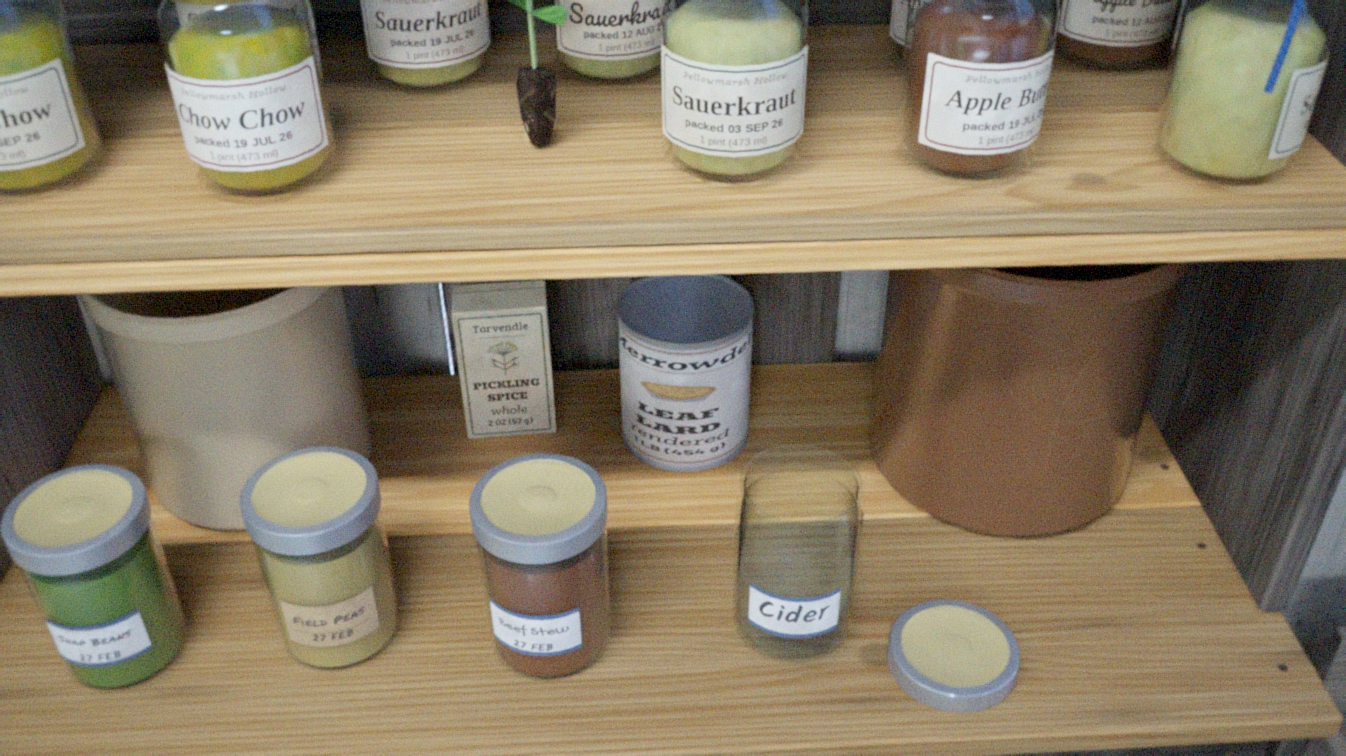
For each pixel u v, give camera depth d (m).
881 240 0.657
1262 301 0.827
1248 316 0.847
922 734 0.765
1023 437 0.840
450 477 0.961
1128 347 0.808
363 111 0.787
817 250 0.657
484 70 0.838
